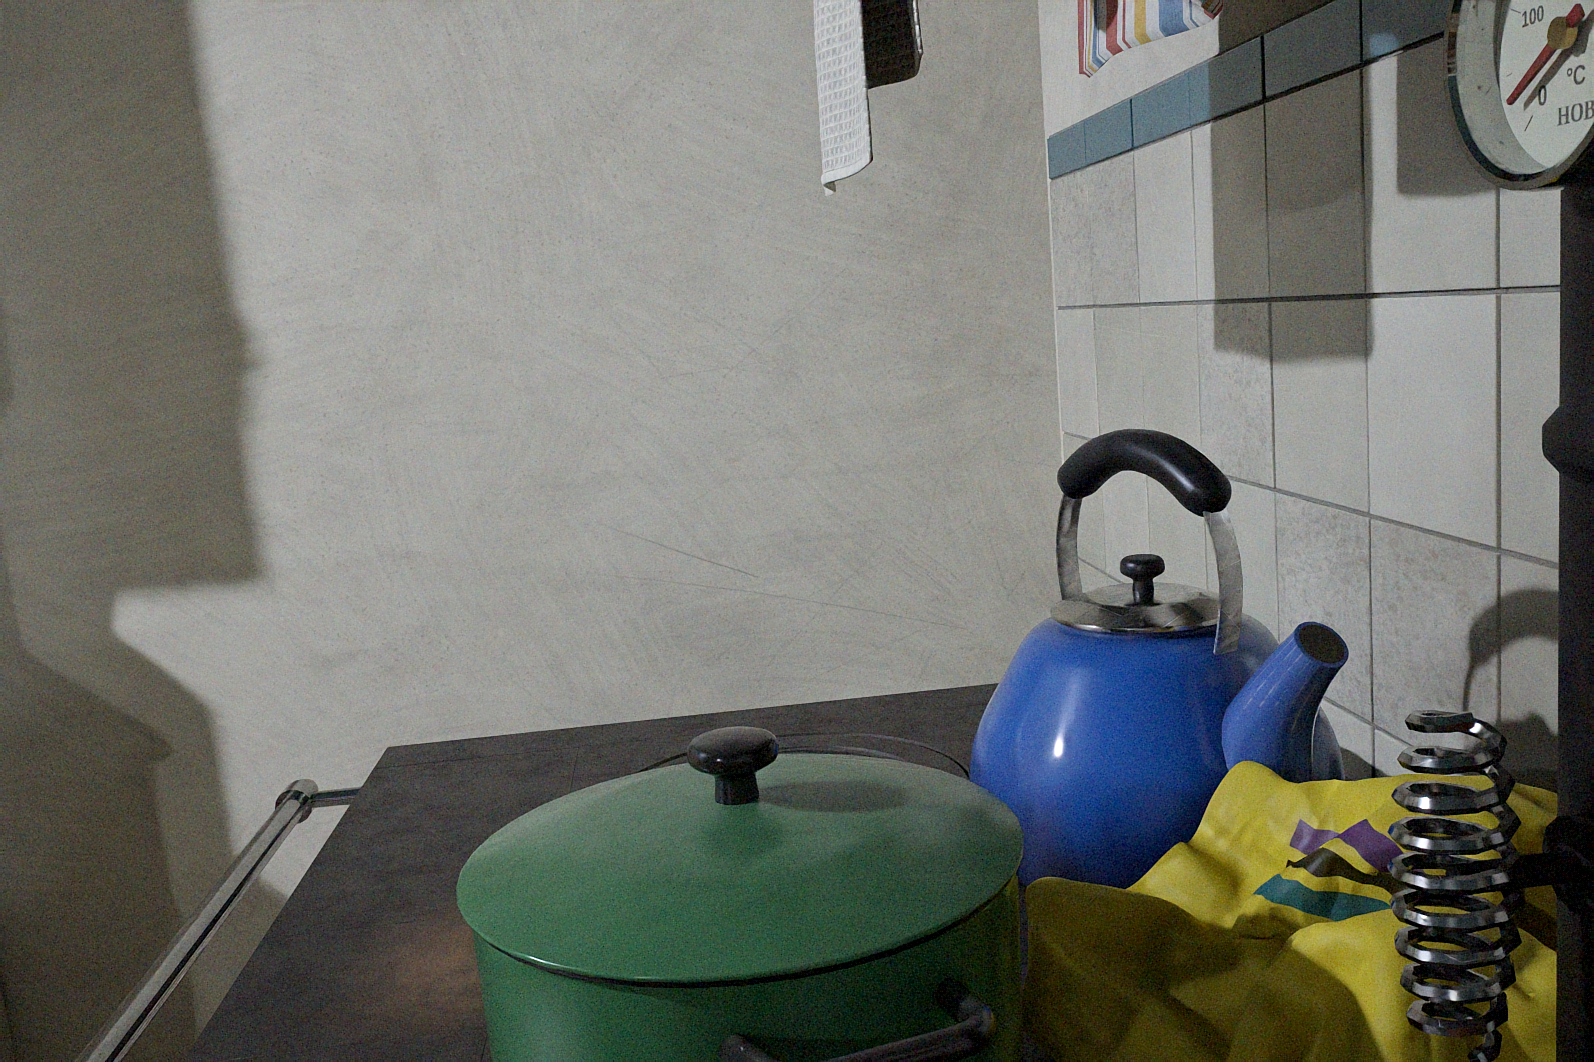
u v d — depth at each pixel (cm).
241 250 161.7
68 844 170.3
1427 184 84.3
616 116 163.2
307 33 158.8
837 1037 40.0
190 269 161.5
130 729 168.9
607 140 163.5
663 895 42.3
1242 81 108.9
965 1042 37.4
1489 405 80.1
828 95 92.1
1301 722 64.1
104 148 158.7
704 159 164.8
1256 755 65.0
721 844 44.8
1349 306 95.5
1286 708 63.7
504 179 163.1
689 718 105.7
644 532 170.8
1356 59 91.5
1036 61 166.5
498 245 164.2
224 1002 65.4
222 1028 62.8
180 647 167.9
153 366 162.8
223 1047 61.1
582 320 166.3
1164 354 131.7
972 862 44.4
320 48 159.2
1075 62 153.5
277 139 160.2
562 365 166.9
